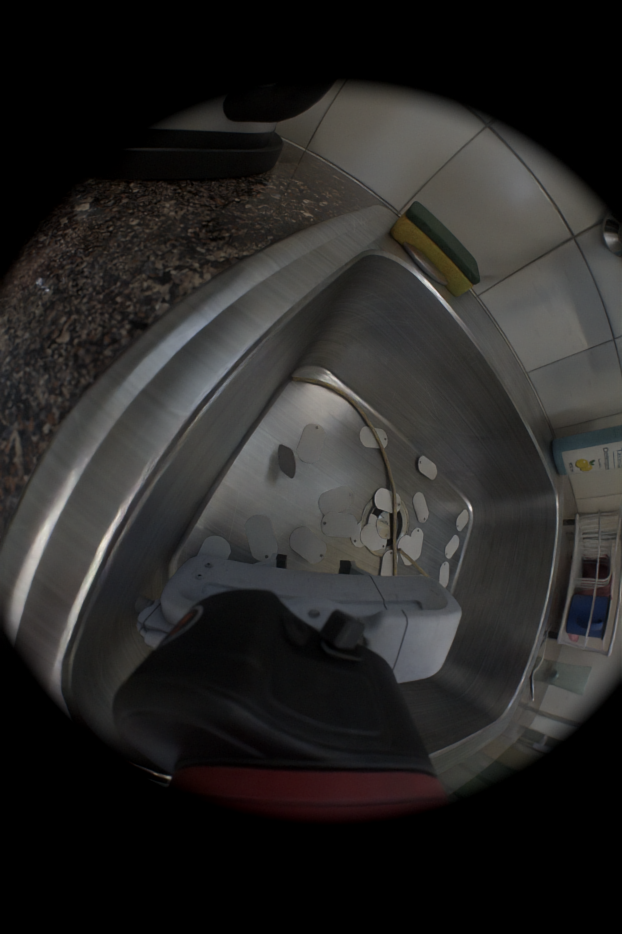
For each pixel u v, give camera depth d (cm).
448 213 17.3
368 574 18.6
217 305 7.6
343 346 26.3
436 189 15.4
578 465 25.9
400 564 31.2
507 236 16.0
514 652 21.1
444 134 9.5
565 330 20.1
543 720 23.7
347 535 27.8
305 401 28.5
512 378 22.7
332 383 30.9
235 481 23.0
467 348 19.8
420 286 17.1
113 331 5.8
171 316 6.6
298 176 12.6
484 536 37.6
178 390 6.7
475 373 21.6
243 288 8.3
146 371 6.1
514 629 23.5
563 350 22.3
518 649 21.0
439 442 32.9
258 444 24.9
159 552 12.1
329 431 29.4
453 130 8.7
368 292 18.9
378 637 10.0
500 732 14.0
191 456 8.7
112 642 6.5
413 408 29.9
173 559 18.5
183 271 7.4
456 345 20.2
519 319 23.3
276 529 24.1
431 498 36.5
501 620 25.9
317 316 16.0
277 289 9.1
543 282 17.6
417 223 13.8
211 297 7.5
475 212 15.7
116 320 5.9
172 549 17.5
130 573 7.4
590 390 23.3
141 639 9.4
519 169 9.1
